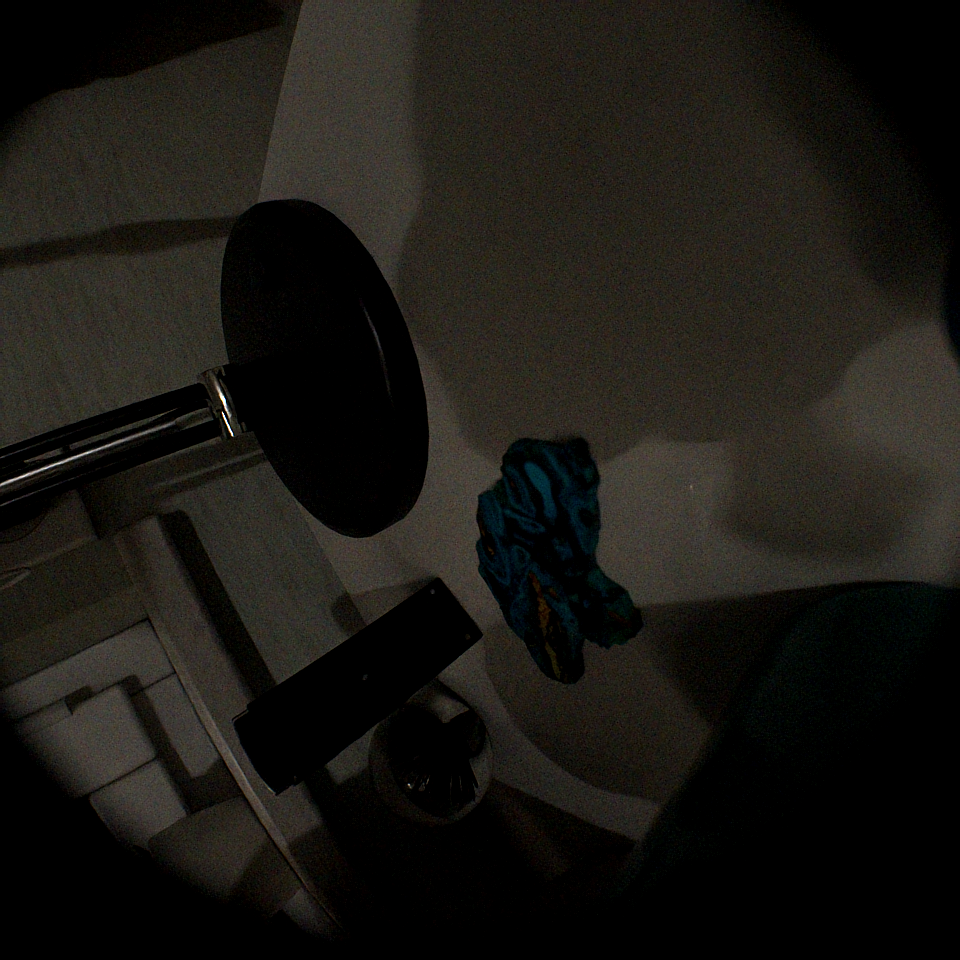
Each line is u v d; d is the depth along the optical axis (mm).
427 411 186
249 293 224
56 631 264
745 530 109
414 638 197
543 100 111
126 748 298
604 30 95
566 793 204
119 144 453
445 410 177
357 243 180
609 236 111
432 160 142
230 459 346
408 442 183
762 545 107
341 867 224
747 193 87
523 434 152
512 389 149
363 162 165
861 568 92
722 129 86
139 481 310
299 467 248
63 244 369
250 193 499
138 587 256
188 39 610
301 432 227
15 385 300
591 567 144
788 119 78
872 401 83
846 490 90
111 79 499
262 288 201
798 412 93
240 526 326
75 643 309
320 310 182
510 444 149
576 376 131
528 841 252
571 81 104
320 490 239
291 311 198
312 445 224
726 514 112
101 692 311
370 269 176
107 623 314
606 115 101
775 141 80
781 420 96
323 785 267
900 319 75
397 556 245
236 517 328
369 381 175
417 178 149
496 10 110
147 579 258
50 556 258
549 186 118
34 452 175
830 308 83
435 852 270
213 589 298
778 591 107
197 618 260
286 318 202
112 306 363
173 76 550
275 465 280
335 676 177
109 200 413
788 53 73
